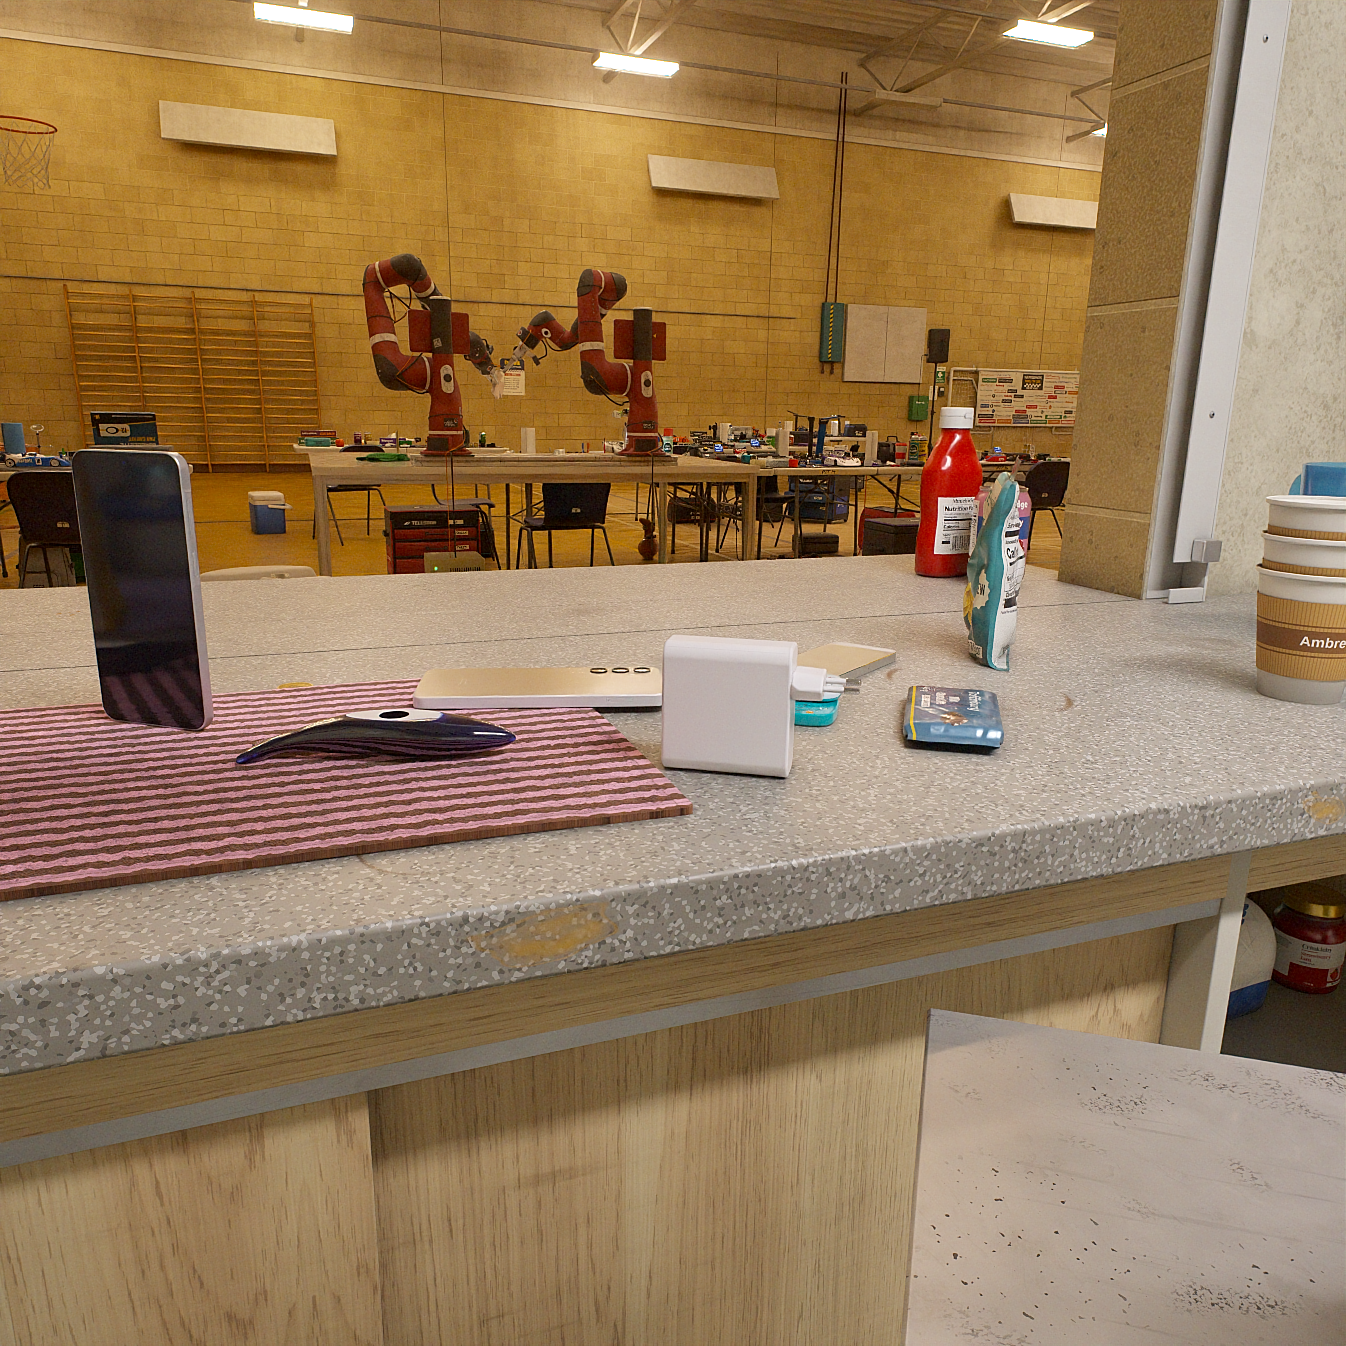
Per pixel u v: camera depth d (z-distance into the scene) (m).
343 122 16.176
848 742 0.644
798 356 19.814
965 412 1.255
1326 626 0.726
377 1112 0.494
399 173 16.623
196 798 0.524
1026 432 22.088
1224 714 0.718
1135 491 1.162
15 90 14.648
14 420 15.560
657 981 0.498
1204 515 1.124
